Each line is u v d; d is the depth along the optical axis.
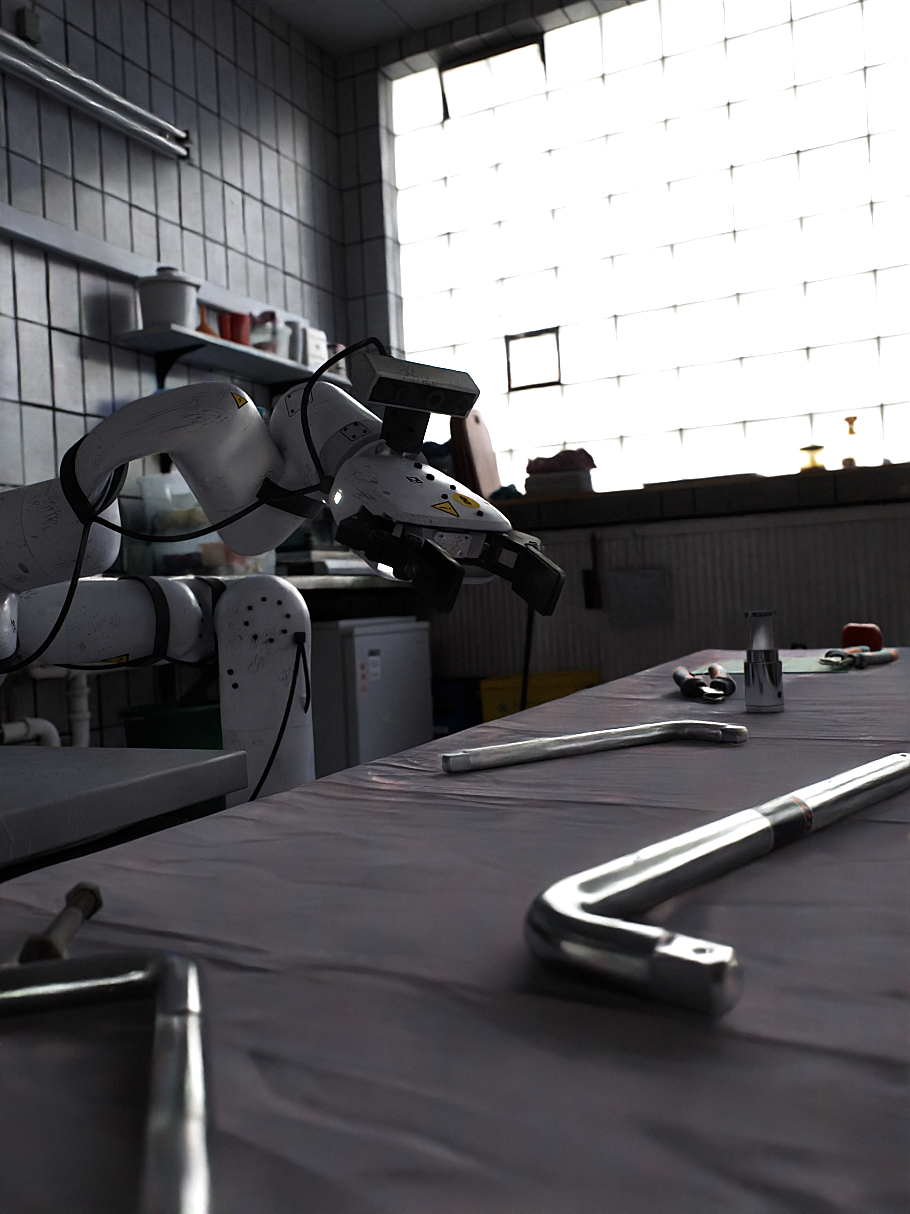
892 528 3.559
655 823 0.566
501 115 4.456
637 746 0.850
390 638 3.717
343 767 3.530
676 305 4.139
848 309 3.842
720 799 0.621
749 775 0.695
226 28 3.984
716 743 0.845
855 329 3.832
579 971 0.328
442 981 0.346
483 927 0.401
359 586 3.543
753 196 3.985
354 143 4.645
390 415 0.720
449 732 3.991
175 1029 0.276
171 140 3.601
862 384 3.826
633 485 4.231
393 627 3.737
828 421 3.882
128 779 0.637
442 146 4.591
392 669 3.720
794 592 3.710
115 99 3.321
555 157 4.350
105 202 3.372
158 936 0.410
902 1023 0.296
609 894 0.383
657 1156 0.233
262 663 1.038
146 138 3.488
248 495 0.777
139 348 3.484
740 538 3.790
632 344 4.219
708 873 0.436
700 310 4.090
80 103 3.228
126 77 3.484
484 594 4.268
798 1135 0.238
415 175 4.655
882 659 1.508
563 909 0.347
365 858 0.520
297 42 4.419
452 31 4.410
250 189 4.076
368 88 4.605
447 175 4.585
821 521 3.657
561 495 4.065
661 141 4.144
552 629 4.134
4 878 0.596
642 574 3.891
